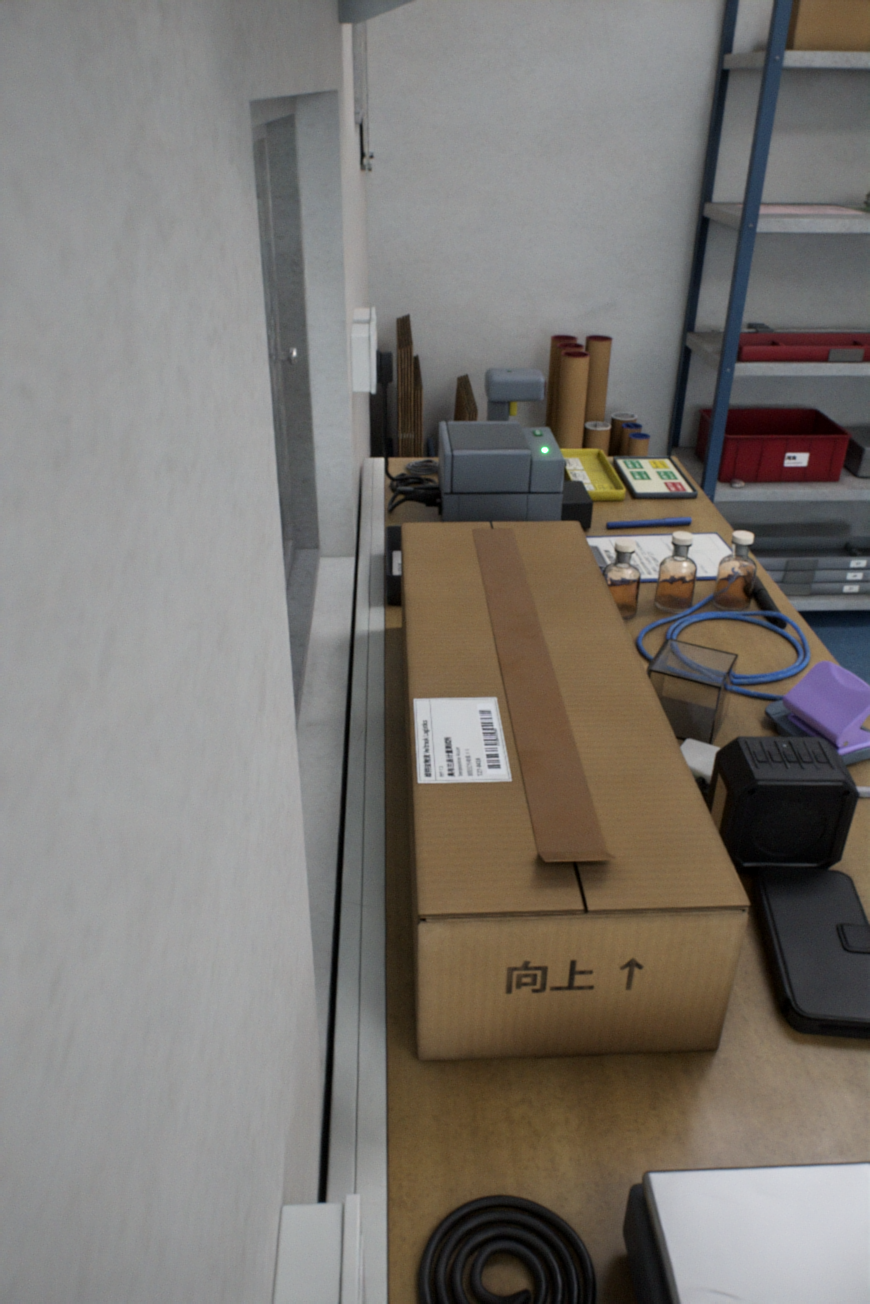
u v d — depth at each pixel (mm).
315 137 1189
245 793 350
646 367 3248
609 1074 702
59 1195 152
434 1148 652
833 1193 548
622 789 753
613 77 2828
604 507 1650
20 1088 137
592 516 1615
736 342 2782
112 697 185
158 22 232
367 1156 646
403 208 2971
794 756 850
